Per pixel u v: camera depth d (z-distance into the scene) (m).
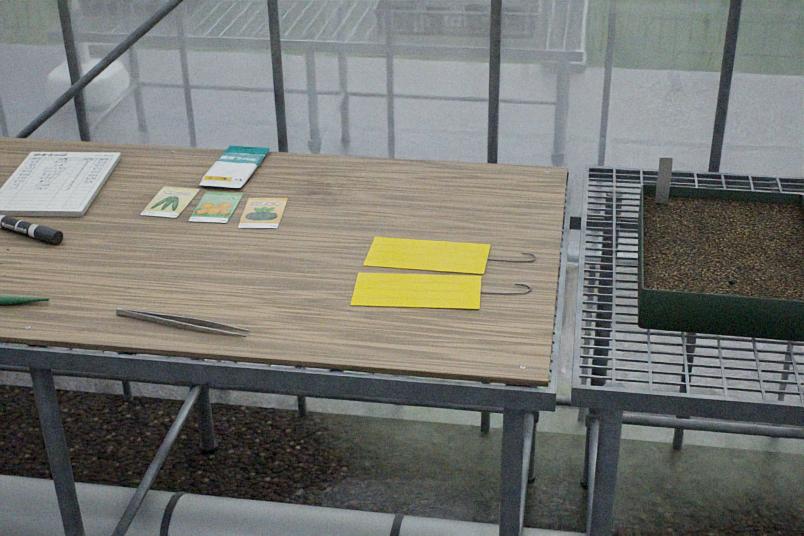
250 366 1.643
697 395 1.545
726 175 2.151
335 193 2.107
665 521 2.411
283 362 1.639
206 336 1.692
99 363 1.680
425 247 1.917
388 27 2.304
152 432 2.704
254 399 2.812
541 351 1.643
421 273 1.845
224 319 1.732
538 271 1.844
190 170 2.206
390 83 2.363
